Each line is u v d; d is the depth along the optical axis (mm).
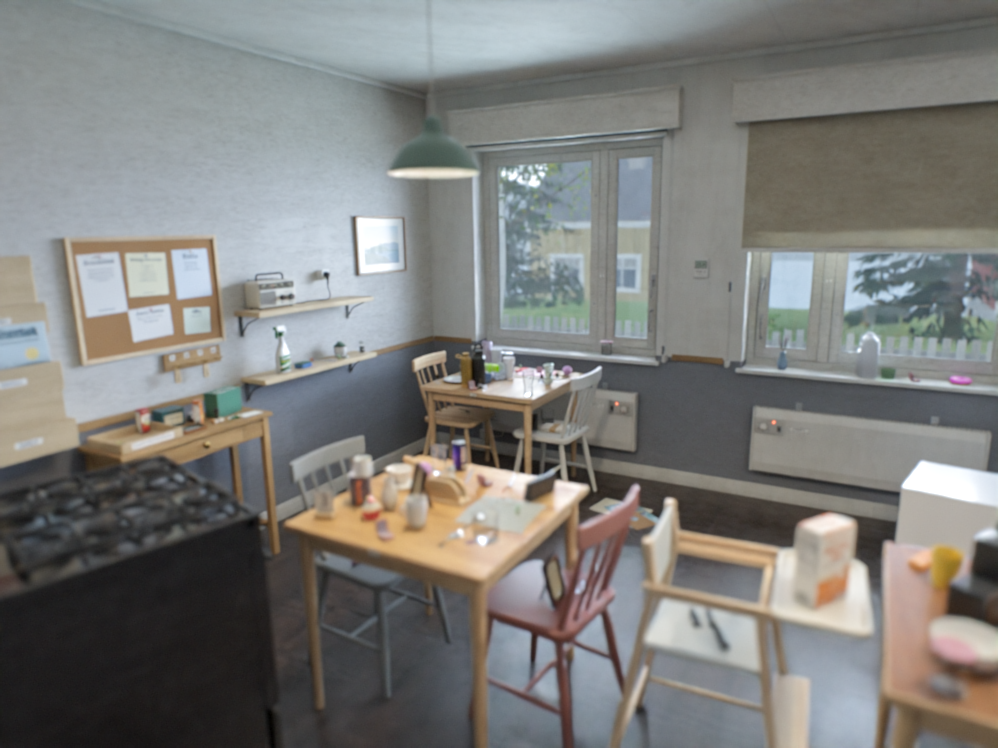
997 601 1606
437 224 5133
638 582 3315
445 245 5134
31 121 2726
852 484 3953
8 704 1564
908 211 3601
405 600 3185
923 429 3722
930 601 1773
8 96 2648
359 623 3004
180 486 2200
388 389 4911
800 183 3831
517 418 4994
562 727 2172
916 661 1531
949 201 3506
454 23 3265
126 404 3184
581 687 2564
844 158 3702
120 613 1718
